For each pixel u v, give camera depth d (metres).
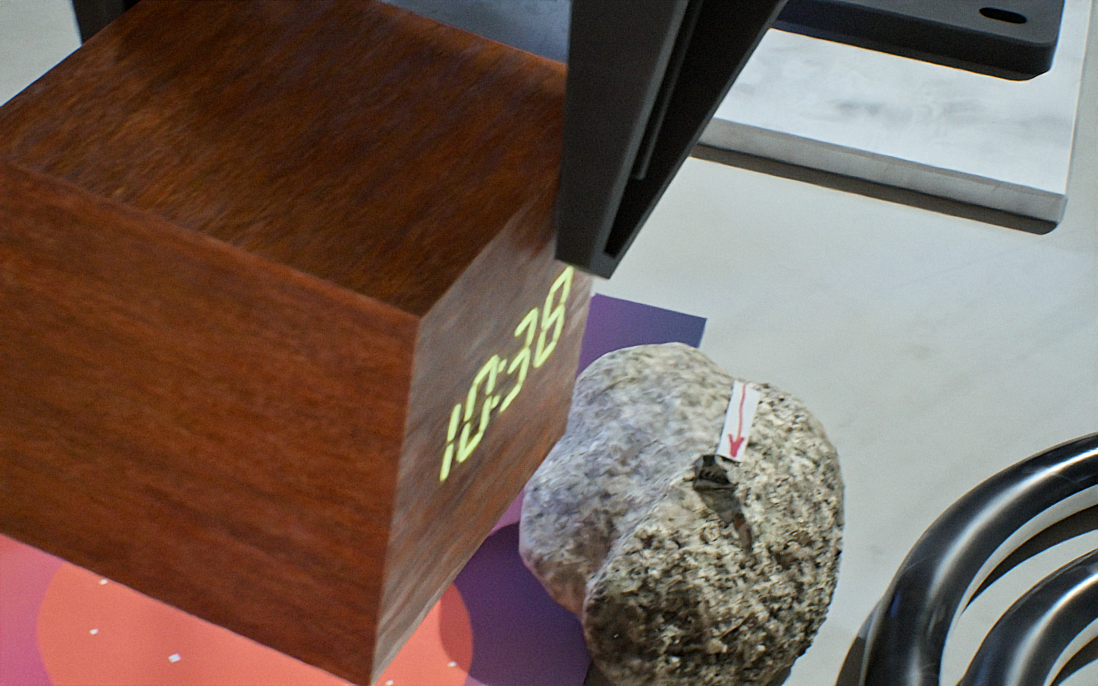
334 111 0.351
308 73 0.358
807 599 0.499
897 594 0.521
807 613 0.500
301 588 0.348
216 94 0.350
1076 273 0.665
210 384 0.335
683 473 0.497
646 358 0.523
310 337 0.324
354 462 0.332
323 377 0.326
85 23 0.371
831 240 0.664
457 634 0.511
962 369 0.621
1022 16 0.745
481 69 0.365
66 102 0.343
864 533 0.561
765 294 0.639
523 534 0.507
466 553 0.374
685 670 0.485
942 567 0.528
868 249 0.663
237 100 0.350
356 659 0.350
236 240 0.323
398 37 0.369
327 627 0.349
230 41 0.362
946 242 0.670
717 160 0.692
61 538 0.363
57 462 0.355
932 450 0.591
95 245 0.331
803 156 0.691
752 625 0.489
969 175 0.683
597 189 0.347
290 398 0.331
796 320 0.630
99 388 0.344
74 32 0.709
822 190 0.686
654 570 0.484
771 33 0.738
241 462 0.340
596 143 0.343
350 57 0.363
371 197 0.335
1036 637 0.513
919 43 0.739
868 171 0.688
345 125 0.348
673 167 0.360
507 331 0.353
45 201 0.331
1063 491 0.561
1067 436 0.602
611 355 0.524
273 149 0.341
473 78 0.363
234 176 0.334
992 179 0.682
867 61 0.731
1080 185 0.705
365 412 0.326
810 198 0.681
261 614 0.353
